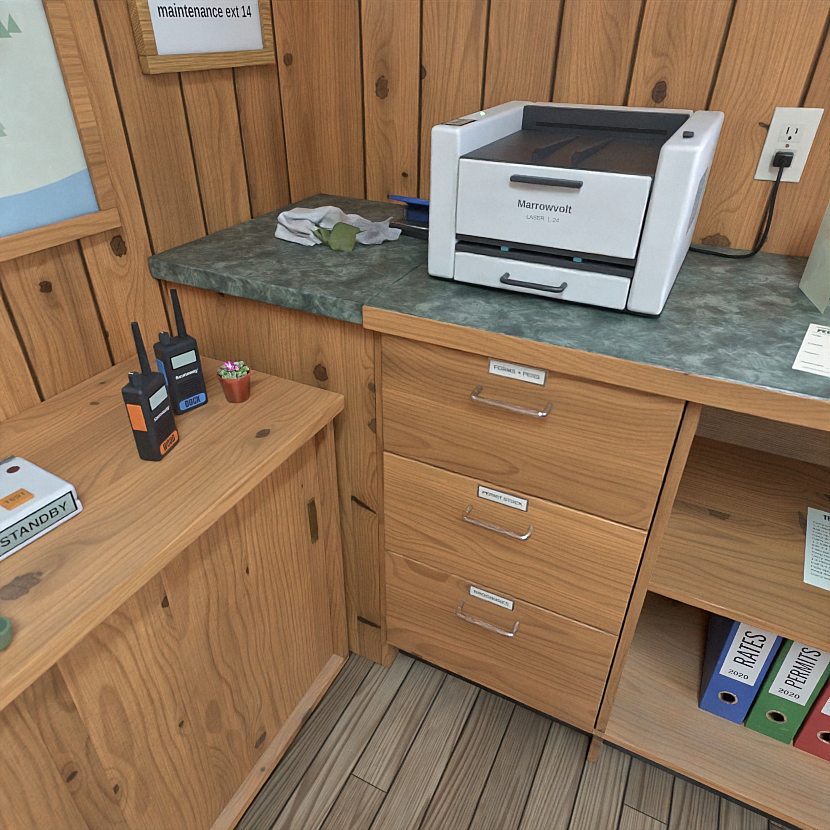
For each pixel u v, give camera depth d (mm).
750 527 1158
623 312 946
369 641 1465
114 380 1083
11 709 644
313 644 1299
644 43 1118
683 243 962
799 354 830
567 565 1055
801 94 1058
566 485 976
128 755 861
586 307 961
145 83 1053
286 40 1324
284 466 1025
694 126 918
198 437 941
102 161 993
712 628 1387
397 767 1293
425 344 967
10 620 660
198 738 1004
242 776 1168
